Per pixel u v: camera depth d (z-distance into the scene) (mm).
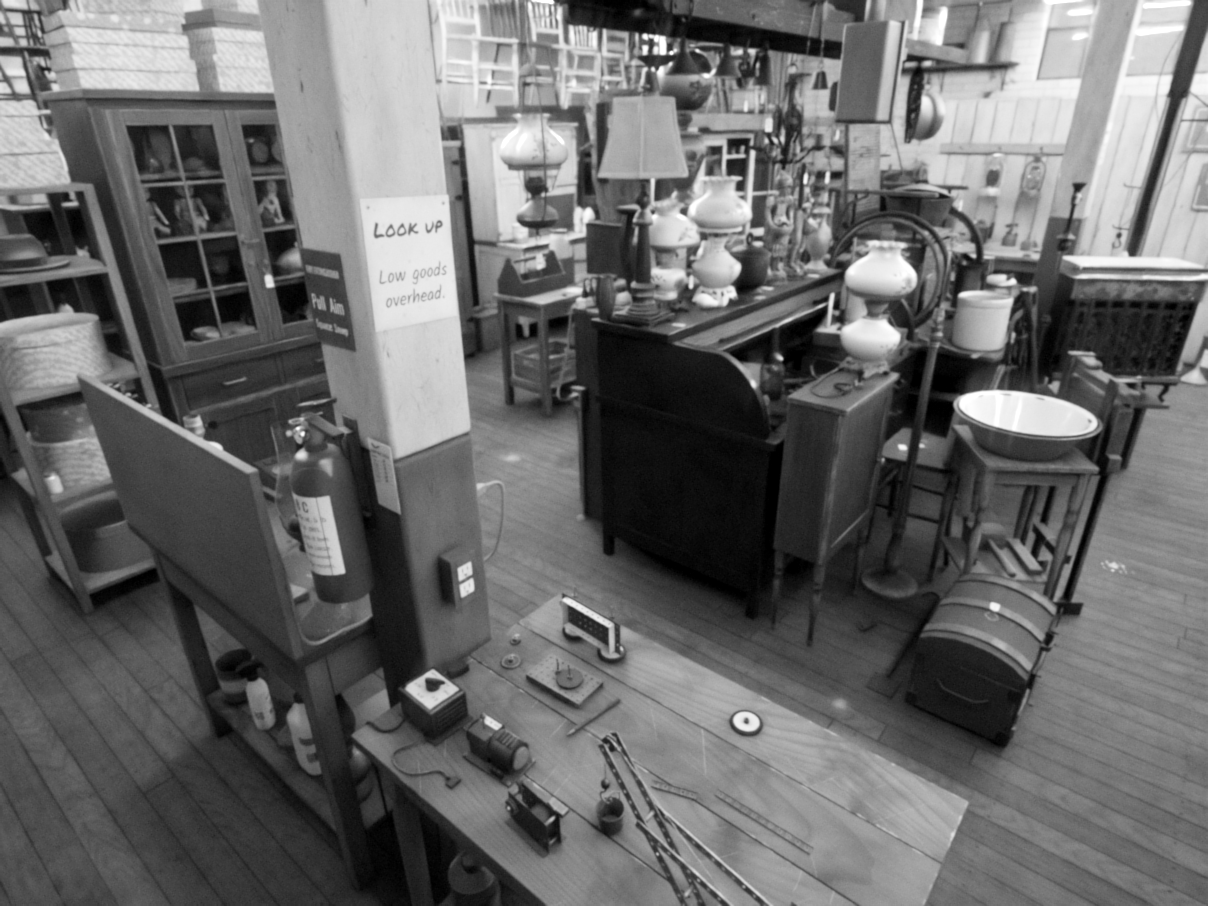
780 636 2687
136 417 1571
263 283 3037
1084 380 2682
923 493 3705
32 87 4651
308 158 1093
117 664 2587
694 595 2926
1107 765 2134
